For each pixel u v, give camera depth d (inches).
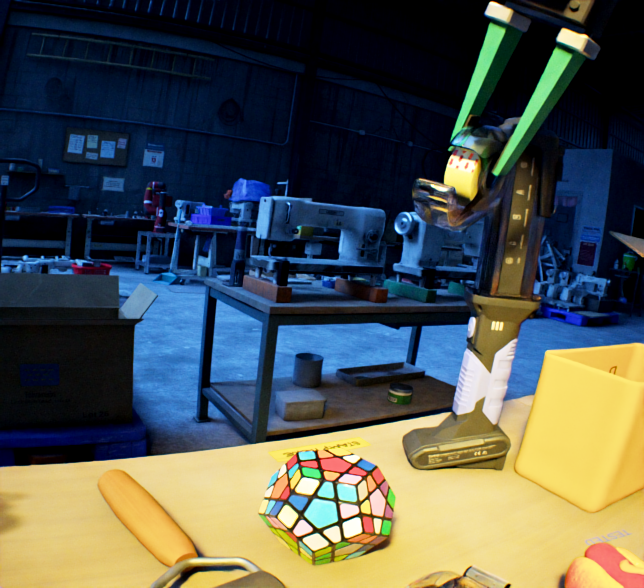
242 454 16.94
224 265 317.54
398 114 370.71
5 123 236.52
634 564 9.04
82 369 63.08
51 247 258.32
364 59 344.97
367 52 344.13
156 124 280.80
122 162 276.43
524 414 23.50
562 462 15.36
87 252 268.32
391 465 17.22
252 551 11.50
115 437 64.02
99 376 64.49
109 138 269.21
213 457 16.43
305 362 86.73
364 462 12.01
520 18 10.99
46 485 12.82
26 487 12.46
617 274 312.74
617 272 312.22
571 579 9.28
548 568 11.22
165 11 266.01
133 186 283.51
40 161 248.50
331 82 335.03
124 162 277.04
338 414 76.51
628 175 299.61
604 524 13.35
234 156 312.10
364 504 10.82
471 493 15.46
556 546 12.27
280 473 12.23
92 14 244.64
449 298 87.52
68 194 262.03
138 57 266.17
